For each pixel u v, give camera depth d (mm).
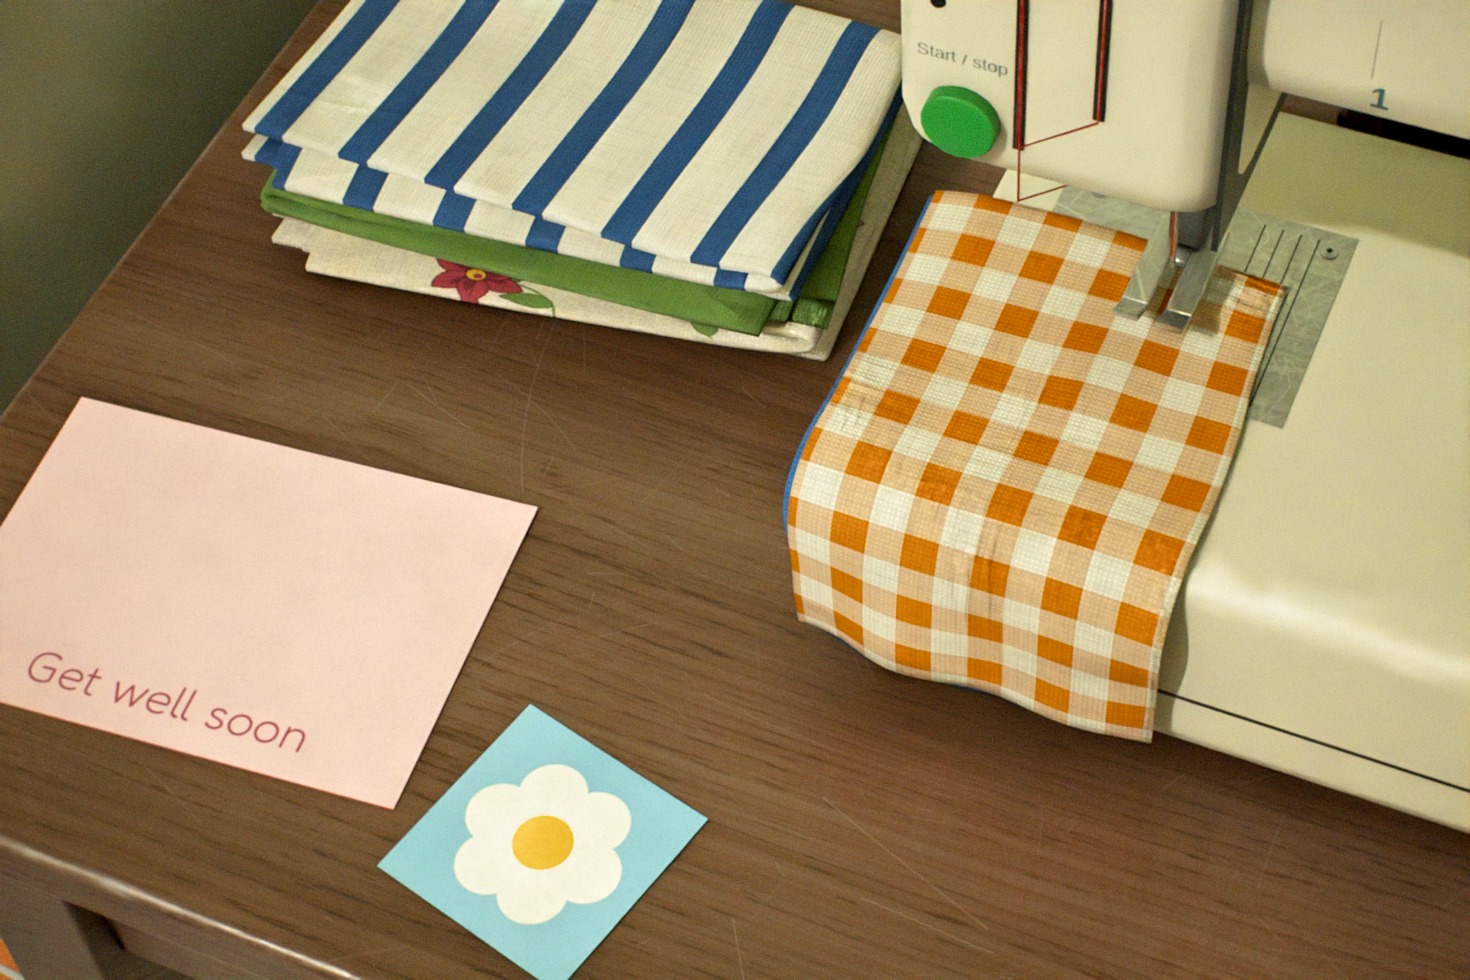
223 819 726
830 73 834
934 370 705
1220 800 714
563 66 843
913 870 706
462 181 814
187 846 721
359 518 785
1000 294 720
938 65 597
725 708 740
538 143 823
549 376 816
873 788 722
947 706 736
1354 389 696
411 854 716
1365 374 699
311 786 730
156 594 772
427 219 809
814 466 690
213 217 864
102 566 779
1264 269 723
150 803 730
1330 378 699
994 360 706
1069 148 599
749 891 704
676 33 849
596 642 755
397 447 802
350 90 841
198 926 709
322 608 766
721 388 810
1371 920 690
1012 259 727
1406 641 650
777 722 736
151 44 932
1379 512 672
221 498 792
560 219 802
